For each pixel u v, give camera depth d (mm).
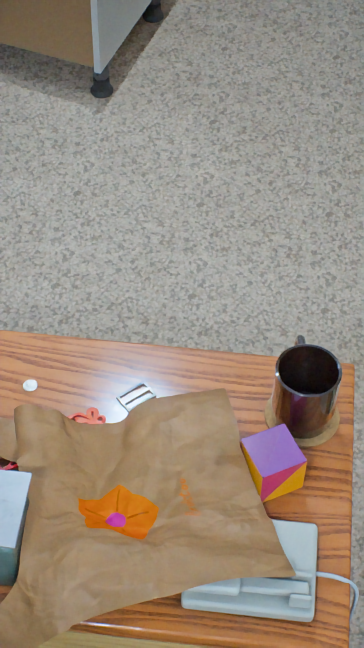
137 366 1531
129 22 2912
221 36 3163
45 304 2544
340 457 1442
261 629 1296
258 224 2705
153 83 3033
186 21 3205
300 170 2824
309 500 1402
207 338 2486
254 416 1481
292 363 1448
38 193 2767
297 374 1470
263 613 1291
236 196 2765
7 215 2719
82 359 1538
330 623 1301
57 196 2761
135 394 1497
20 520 1261
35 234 2680
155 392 1504
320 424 1428
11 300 2551
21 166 2827
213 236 2680
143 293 2567
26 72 3058
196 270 2611
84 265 2619
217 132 2911
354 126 2929
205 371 1526
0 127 2918
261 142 2888
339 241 2672
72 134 2903
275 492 1393
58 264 2620
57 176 2805
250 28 3187
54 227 2695
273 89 3020
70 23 2767
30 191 2771
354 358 2454
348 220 2716
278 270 2613
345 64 3089
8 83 3029
